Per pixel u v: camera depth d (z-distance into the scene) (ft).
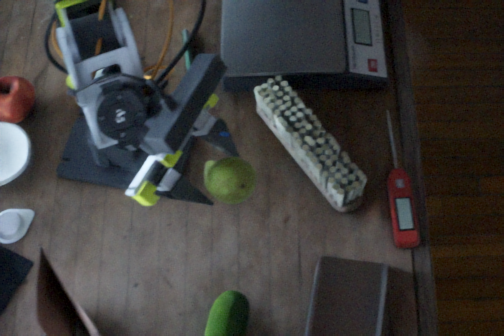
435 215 7.524
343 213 4.174
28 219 4.191
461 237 7.425
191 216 4.183
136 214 4.194
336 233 4.127
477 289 7.208
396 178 4.184
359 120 4.407
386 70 4.452
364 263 4.044
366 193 4.219
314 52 4.391
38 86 4.554
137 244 4.123
